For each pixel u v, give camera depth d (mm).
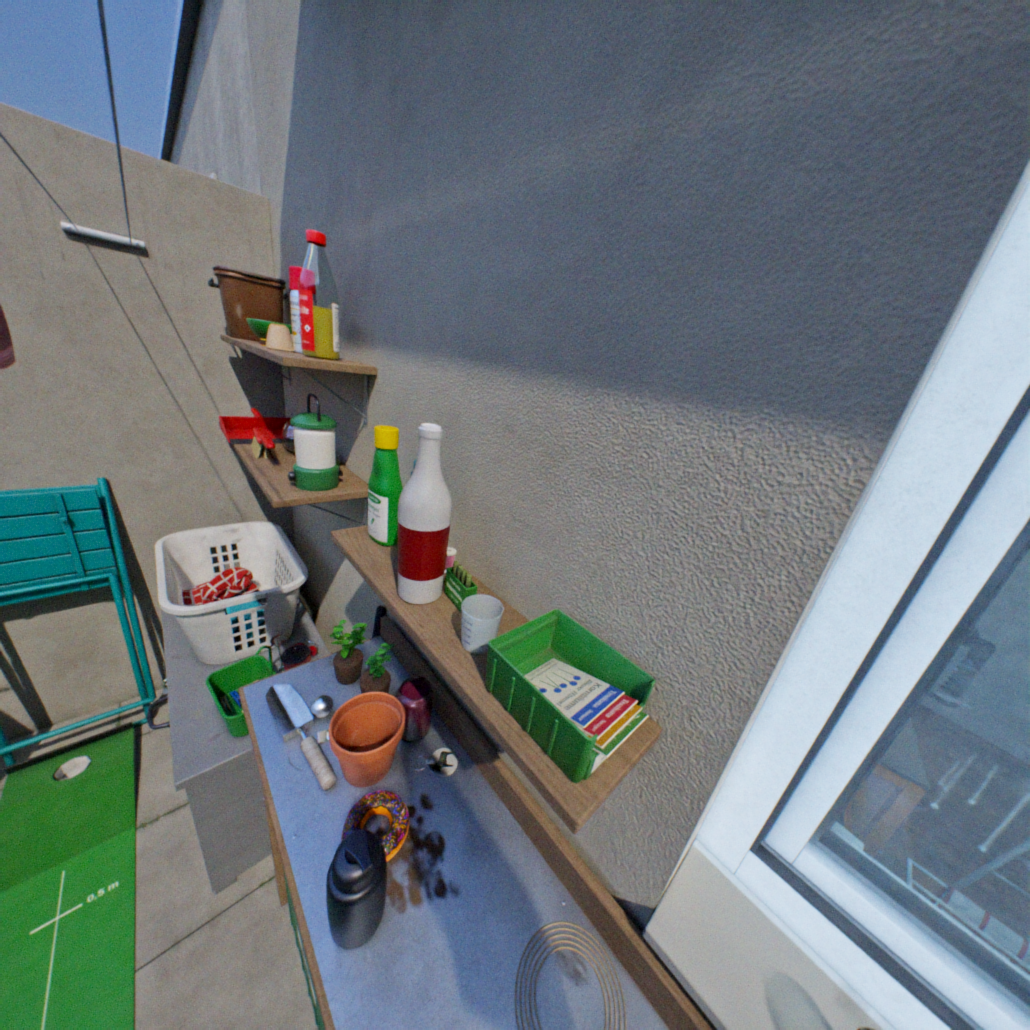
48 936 984
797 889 496
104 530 1309
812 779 485
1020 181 234
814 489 318
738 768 529
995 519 346
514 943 527
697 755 432
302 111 1011
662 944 476
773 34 296
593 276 442
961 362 332
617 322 428
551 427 523
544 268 493
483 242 570
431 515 547
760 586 359
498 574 662
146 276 1223
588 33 405
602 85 402
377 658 787
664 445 408
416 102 642
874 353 280
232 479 1578
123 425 1308
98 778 1292
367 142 782
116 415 1288
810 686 451
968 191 239
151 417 1347
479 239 576
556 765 393
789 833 514
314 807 643
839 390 297
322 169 969
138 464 1368
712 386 365
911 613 395
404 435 847
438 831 637
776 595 350
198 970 972
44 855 1118
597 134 414
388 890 558
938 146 245
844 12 267
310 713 779
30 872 1085
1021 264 303
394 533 762
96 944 983
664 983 473
